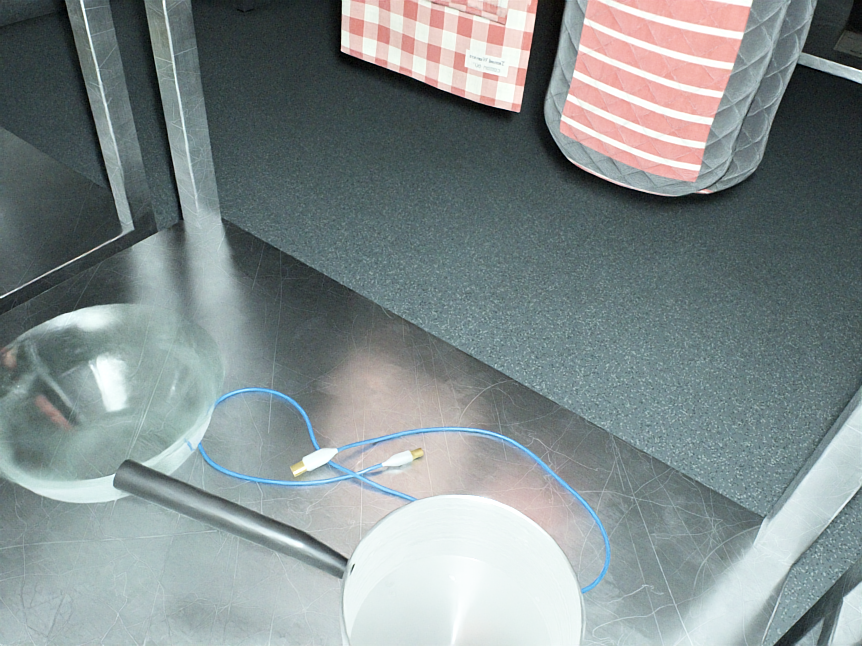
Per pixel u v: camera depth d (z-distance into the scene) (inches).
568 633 18.56
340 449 24.57
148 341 28.45
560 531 23.26
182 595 20.55
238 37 75.40
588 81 21.41
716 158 20.85
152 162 54.14
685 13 18.28
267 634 19.90
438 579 21.43
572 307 44.61
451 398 27.41
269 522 18.28
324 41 76.23
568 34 21.08
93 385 26.43
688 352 42.23
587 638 20.54
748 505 34.02
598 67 20.89
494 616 20.66
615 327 43.46
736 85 19.02
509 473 24.91
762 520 24.15
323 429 25.75
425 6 25.78
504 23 23.22
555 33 84.24
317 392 27.10
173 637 19.58
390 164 56.61
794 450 36.94
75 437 24.54
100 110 32.26
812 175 61.51
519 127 63.62
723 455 36.33
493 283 45.84
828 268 50.42
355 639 19.81
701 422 37.98
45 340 28.01
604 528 23.47
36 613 19.70
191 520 22.47
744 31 17.95
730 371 41.24
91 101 32.35
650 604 21.50
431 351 29.32
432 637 20.04
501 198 53.96
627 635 20.69
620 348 42.03
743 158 21.86
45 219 36.59
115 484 18.37
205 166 33.03
